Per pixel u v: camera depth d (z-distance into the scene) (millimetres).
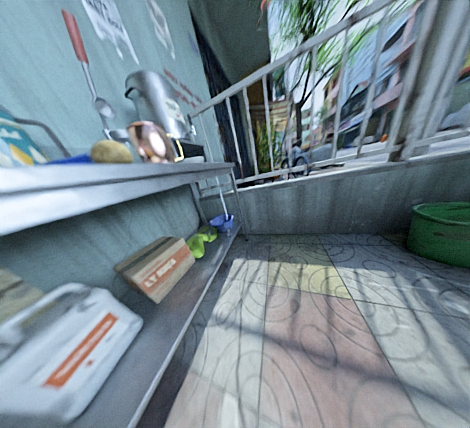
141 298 502
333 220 840
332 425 266
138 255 515
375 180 654
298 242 886
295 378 338
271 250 878
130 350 334
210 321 534
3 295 320
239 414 307
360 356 345
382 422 255
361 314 430
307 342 399
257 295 593
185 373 400
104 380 282
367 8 440
